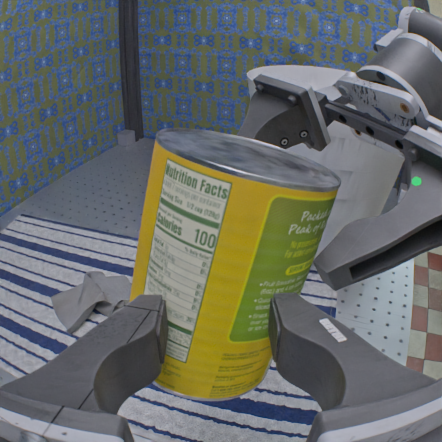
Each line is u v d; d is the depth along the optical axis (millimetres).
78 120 862
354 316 495
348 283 149
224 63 861
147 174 868
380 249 133
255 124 206
